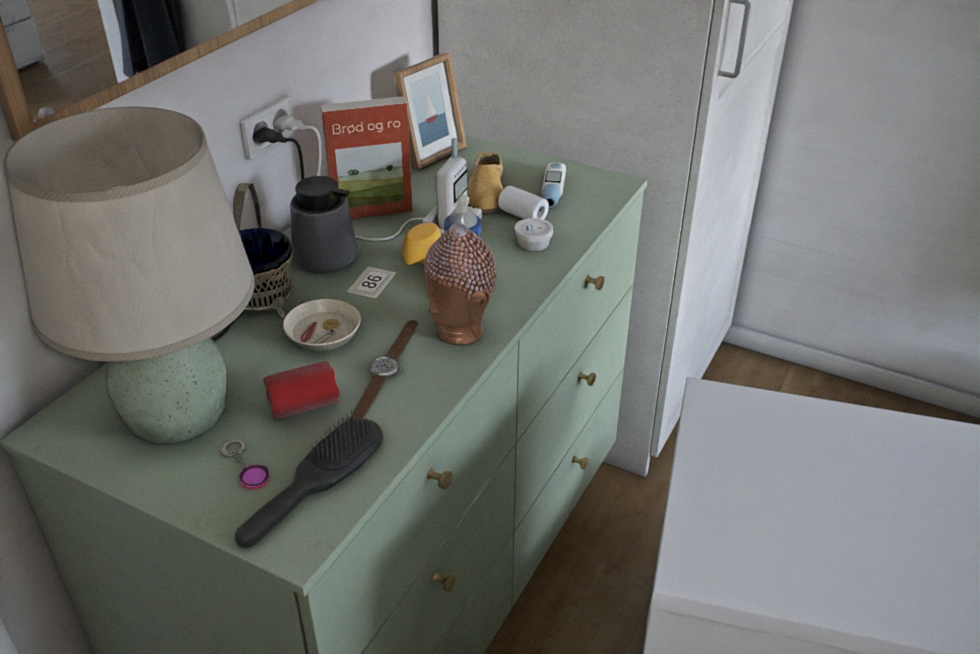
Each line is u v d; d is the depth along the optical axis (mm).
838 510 1130
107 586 1298
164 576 1190
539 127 1866
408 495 1201
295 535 1076
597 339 1763
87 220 945
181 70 1312
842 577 1027
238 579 1095
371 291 1456
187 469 1158
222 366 1200
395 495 1166
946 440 1272
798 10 2103
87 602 1367
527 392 1496
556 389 1628
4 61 1046
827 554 1059
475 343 1356
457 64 1878
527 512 1687
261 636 1148
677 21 1620
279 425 1220
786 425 1288
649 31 1653
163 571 1183
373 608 1205
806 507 1132
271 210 1580
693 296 2064
